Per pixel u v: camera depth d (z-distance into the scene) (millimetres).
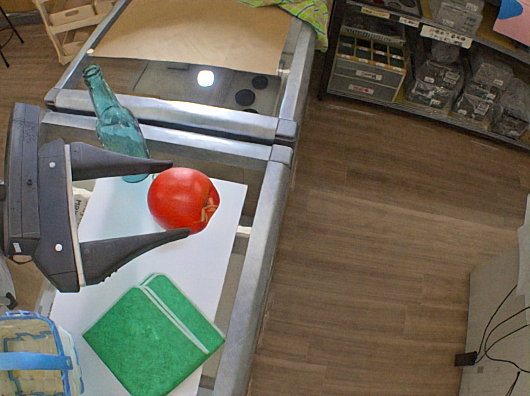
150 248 324
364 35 1706
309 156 1750
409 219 1616
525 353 899
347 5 1337
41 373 457
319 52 2097
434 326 1387
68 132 705
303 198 1648
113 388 464
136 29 825
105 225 587
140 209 603
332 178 1700
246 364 506
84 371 471
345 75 1735
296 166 1723
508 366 970
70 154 320
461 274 1494
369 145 1794
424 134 1846
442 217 1624
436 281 1480
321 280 1480
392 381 1282
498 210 1650
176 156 752
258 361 1322
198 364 489
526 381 831
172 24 832
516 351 956
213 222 597
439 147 1812
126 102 709
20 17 2254
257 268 564
